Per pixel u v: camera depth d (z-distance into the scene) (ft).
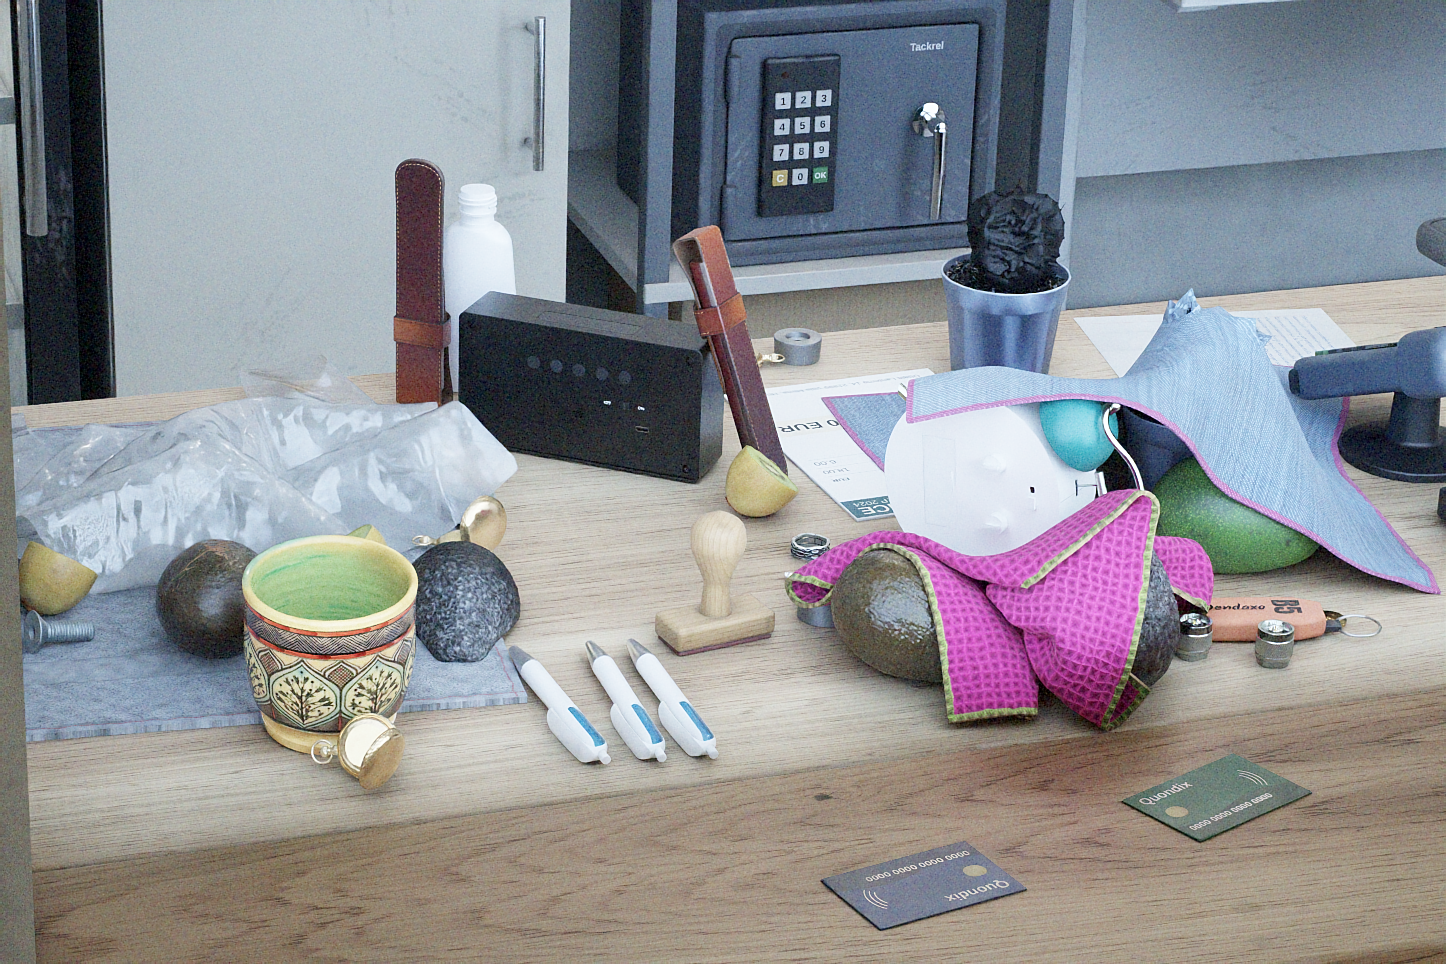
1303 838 6.145
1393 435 7.636
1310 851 6.104
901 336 8.217
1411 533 7.311
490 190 7.676
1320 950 5.811
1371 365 7.520
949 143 13.856
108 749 6.299
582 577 6.997
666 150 13.396
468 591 6.689
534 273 13.289
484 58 12.911
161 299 12.871
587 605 6.884
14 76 12.413
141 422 7.588
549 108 13.062
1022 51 14.749
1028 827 6.148
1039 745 6.422
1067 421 6.805
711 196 13.614
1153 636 6.509
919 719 6.498
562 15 12.942
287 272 12.983
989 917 5.871
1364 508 7.352
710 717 6.479
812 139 13.626
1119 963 5.754
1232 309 8.441
